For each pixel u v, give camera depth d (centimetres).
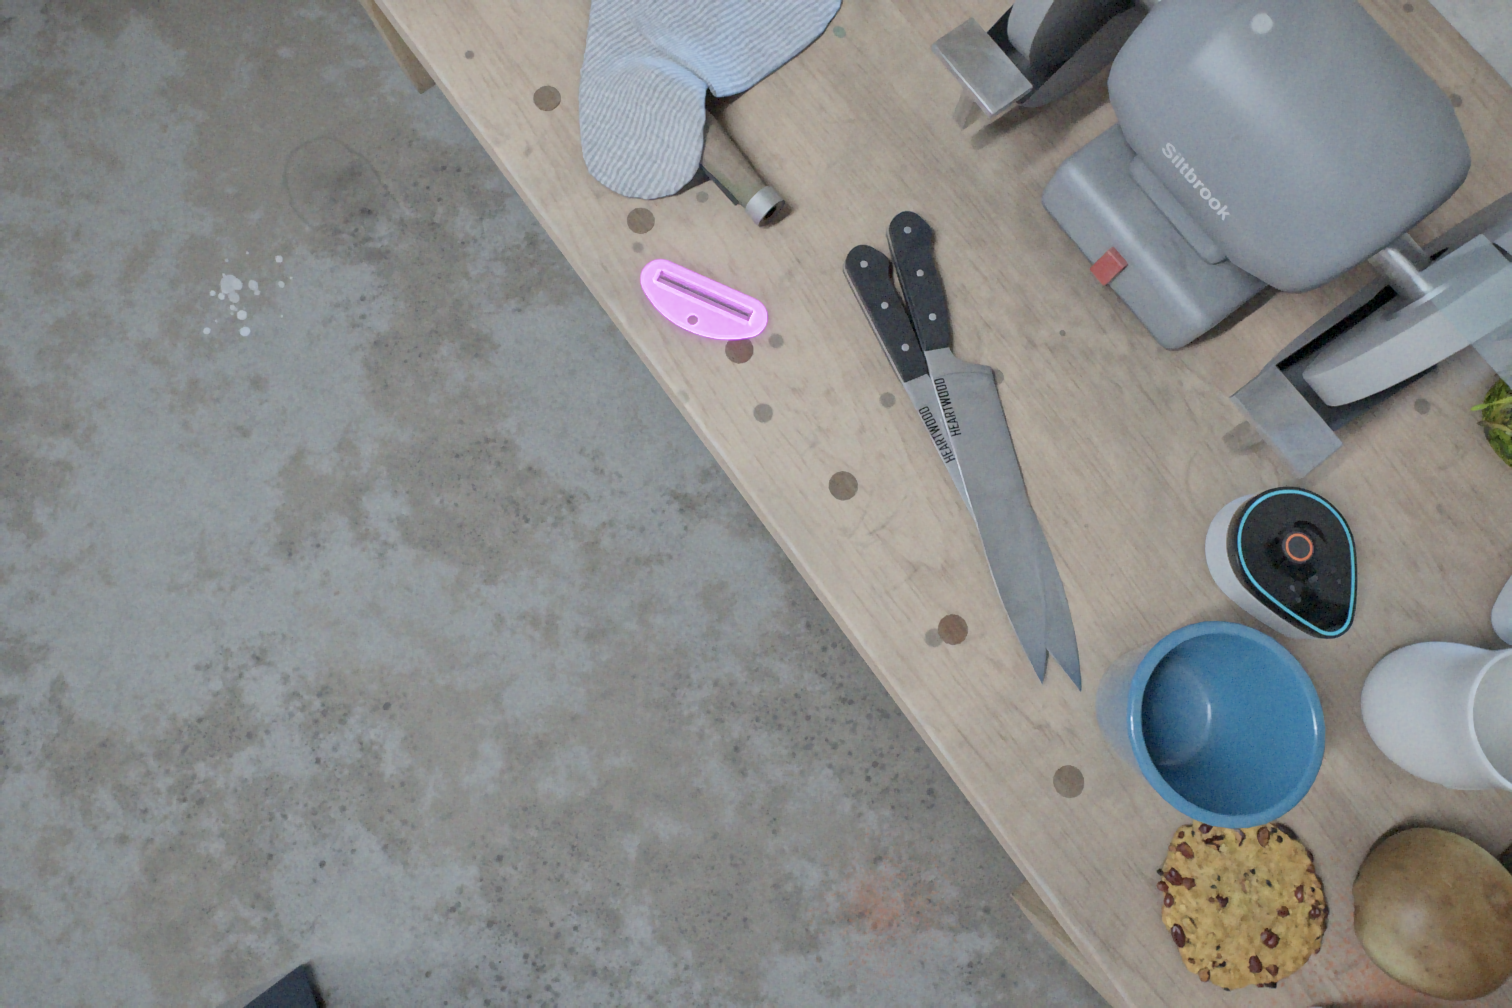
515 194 157.0
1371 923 48.6
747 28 62.2
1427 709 47.7
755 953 134.5
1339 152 42.4
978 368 57.8
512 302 153.2
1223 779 49.8
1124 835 53.1
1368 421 58.4
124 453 146.7
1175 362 58.9
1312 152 42.9
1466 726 44.8
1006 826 53.1
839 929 135.4
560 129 61.0
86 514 144.6
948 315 59.1
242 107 158.9
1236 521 53.2
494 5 62.7
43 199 154.7
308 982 132.4
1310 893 51.7
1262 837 52.1
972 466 56.3
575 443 148.7
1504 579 56.6
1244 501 54.2
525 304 153.1
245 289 152.5
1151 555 56.4
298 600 142.8
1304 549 52.5
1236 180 45.7
